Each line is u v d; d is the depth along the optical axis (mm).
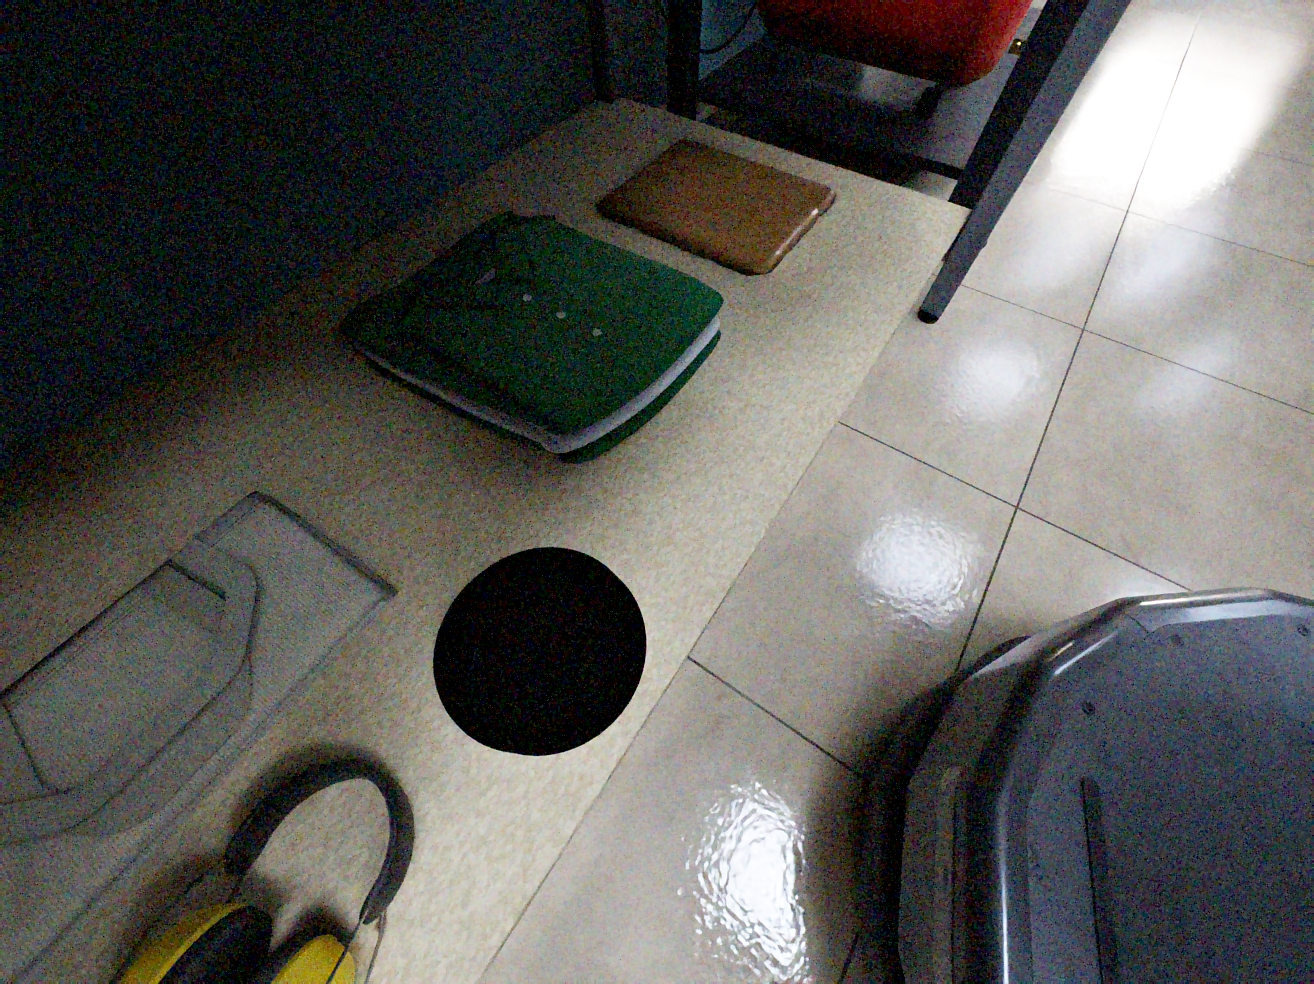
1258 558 665
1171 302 920
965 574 656
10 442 547
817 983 457
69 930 333
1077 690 347
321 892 348
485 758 390
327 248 718
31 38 436
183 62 516
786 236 697
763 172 781
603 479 518
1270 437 765
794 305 652
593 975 461
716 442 542
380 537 486
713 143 862
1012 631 618
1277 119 1265
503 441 544
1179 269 968
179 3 494
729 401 570
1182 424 778
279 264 677
